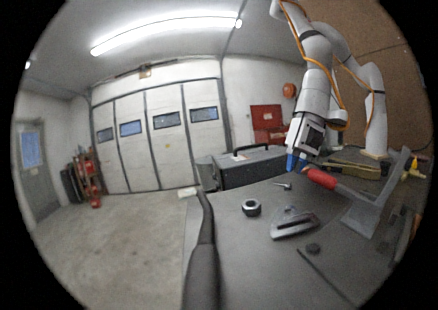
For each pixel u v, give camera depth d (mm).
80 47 547
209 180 1689
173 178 2188
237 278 75
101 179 1840
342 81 374
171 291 387
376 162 172
